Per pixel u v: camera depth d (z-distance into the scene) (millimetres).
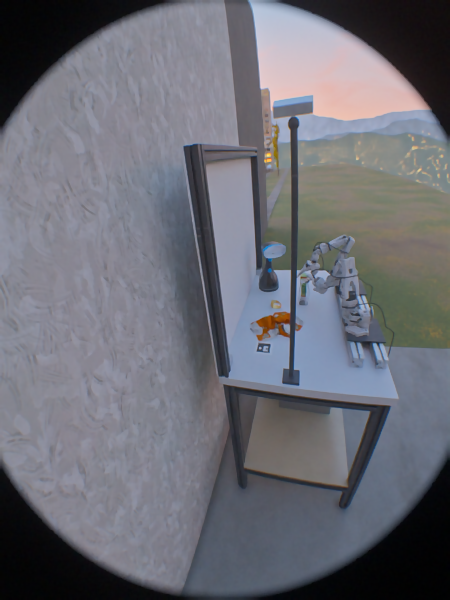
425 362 1746
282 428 1275
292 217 587
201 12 912
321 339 969
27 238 337
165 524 753
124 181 551
